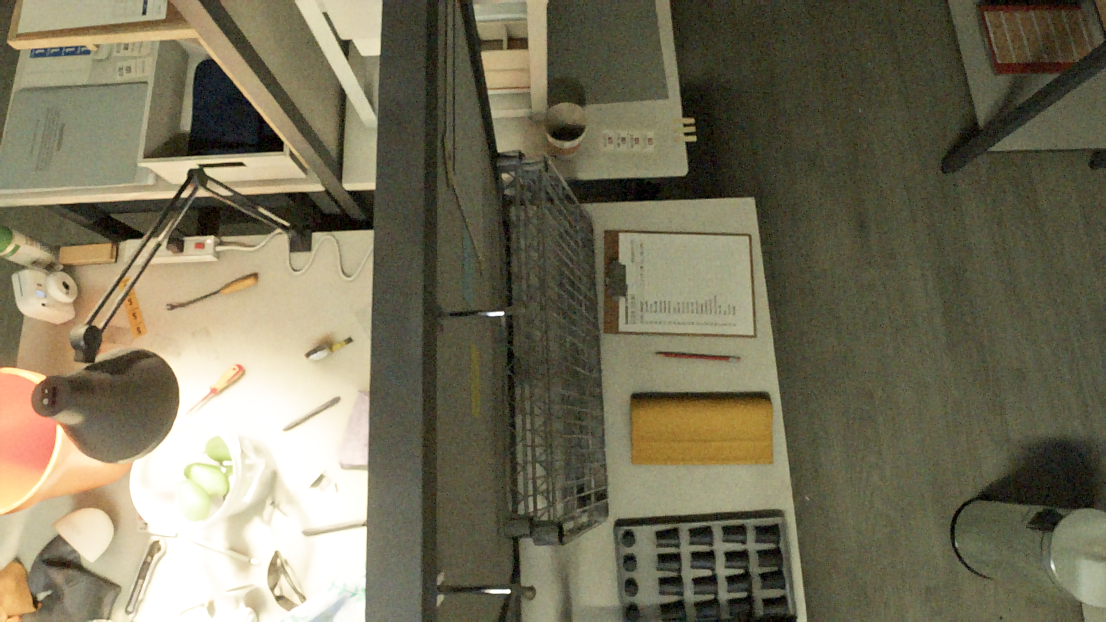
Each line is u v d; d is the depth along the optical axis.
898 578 1.918
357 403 1.315
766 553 1.131
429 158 0.382
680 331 1.243
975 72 2.124
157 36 0.829
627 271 1.275
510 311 0.412
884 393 2.058
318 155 1.166
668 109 1.323
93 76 1.366
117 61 1.374
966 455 2.005
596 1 1.391
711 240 1.289
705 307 1.254
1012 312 2.119
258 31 0.942
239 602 1.194
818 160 2.267
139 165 1.194
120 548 1.254
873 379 2.070
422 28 0.393
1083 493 1.970
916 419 2.036
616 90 1.335
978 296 2.134
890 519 1.962
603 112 1.323
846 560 1.934
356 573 1.225
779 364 2.087
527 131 1.315
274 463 1.292
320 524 1.262
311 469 1.288
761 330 1.245
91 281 1.395
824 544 1.947
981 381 2.063
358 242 1.408
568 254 1.289
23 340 1.364
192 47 1.347
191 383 1.335
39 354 1.356
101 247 1.379
